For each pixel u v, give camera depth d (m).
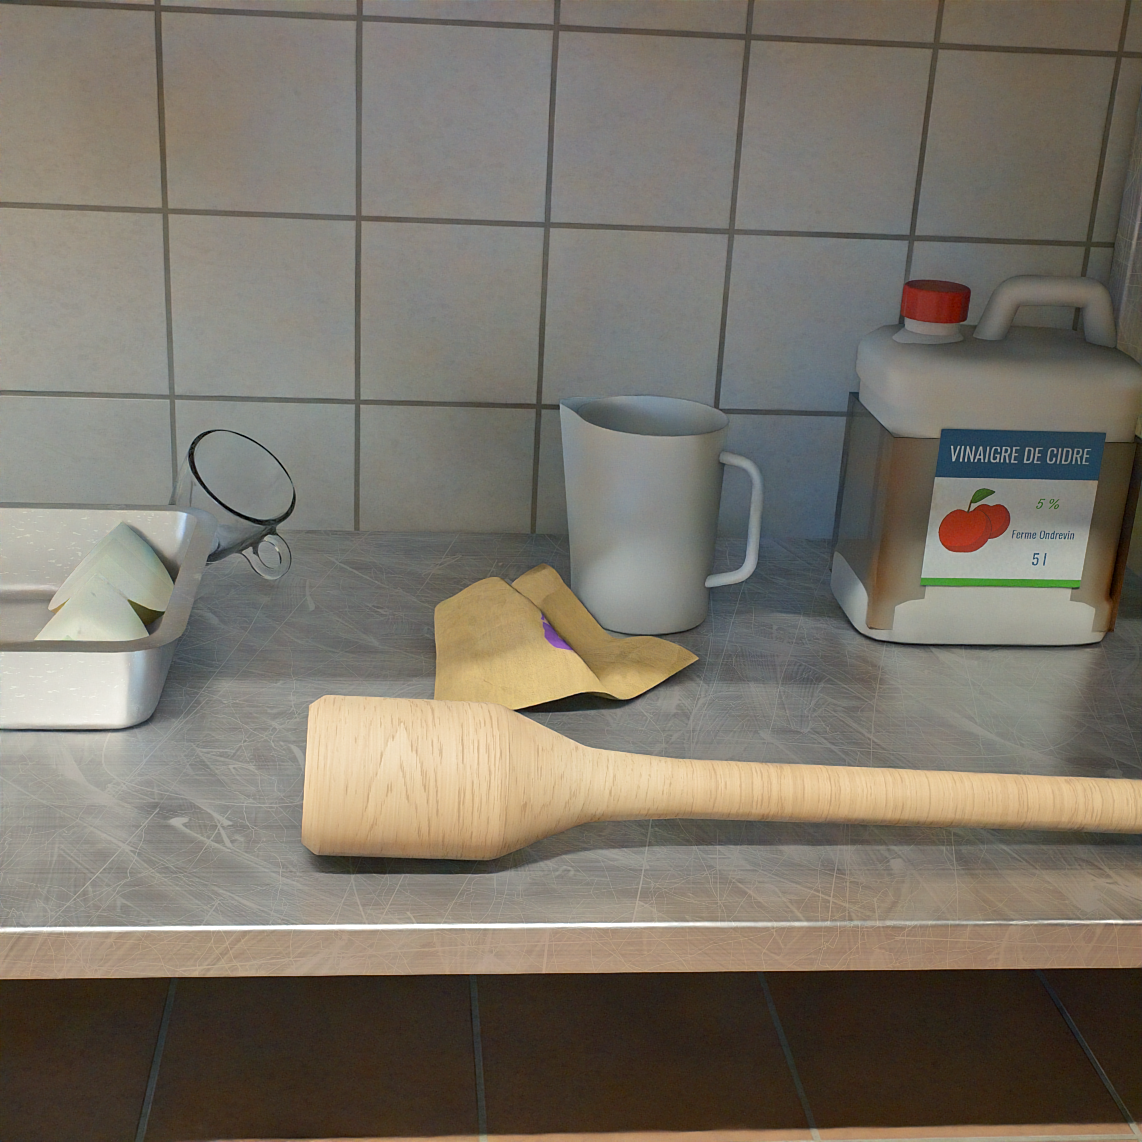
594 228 1.330
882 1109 1.022
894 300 1.374
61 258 1.301
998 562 1.180
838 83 1.306
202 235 1.304
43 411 1.344
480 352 1.358
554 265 1.338
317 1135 0.975
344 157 1.293
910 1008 1.122
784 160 1.324
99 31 1.244
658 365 1.376
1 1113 0.979
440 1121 0.992
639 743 1.029
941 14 1.294
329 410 1.365
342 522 1.401
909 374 1.130
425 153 1.297
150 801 0.931
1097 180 1.353
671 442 1.134
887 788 0.902
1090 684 1.149
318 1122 0.985
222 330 1.333
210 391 1.350
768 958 0.853
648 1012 1.103
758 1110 1.016
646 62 1.287
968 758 1.033
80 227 1.294
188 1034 1.057
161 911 0.828
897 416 1.149
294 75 1.267
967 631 1.195
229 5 1.245
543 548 1.350
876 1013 1.115
